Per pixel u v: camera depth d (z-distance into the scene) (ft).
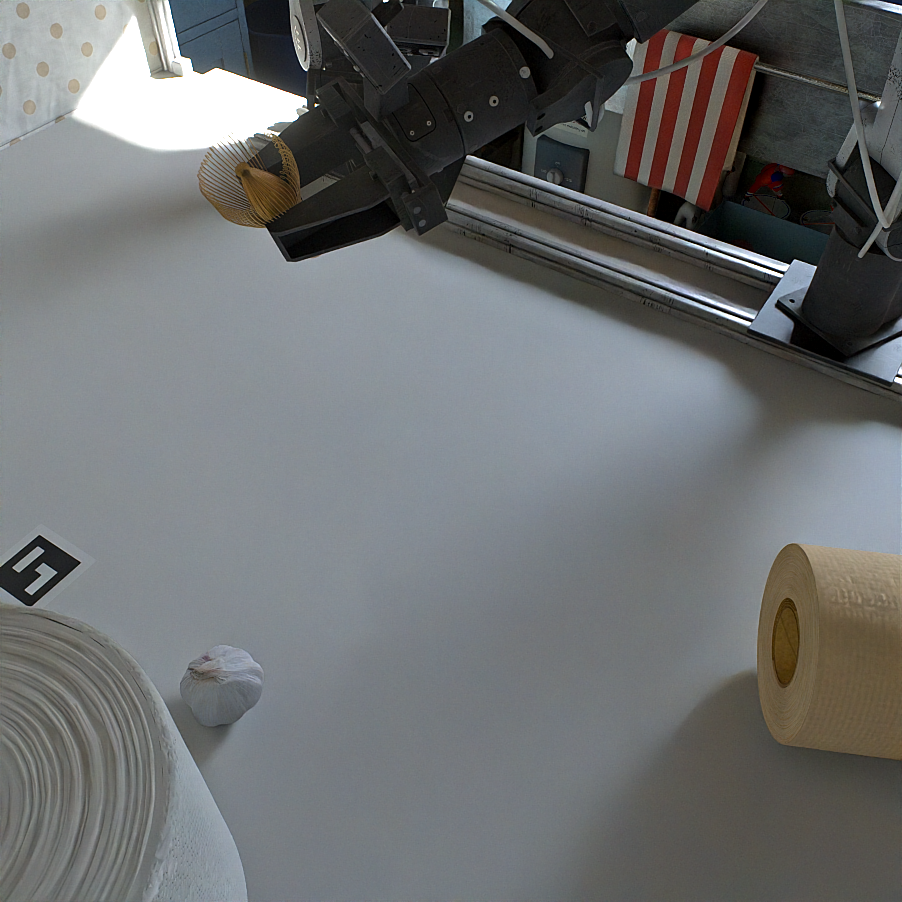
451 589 2.063
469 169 3.222
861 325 2.513
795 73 4.518
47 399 2.478
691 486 2.285
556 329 2.710
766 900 1.612
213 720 1.759
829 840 1.686
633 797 1.737
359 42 1.552
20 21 3.258
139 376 2.546
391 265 2.925
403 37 1.898
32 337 2.658
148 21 3.725
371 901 1.604
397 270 2.907
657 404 2.491
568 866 1.648
